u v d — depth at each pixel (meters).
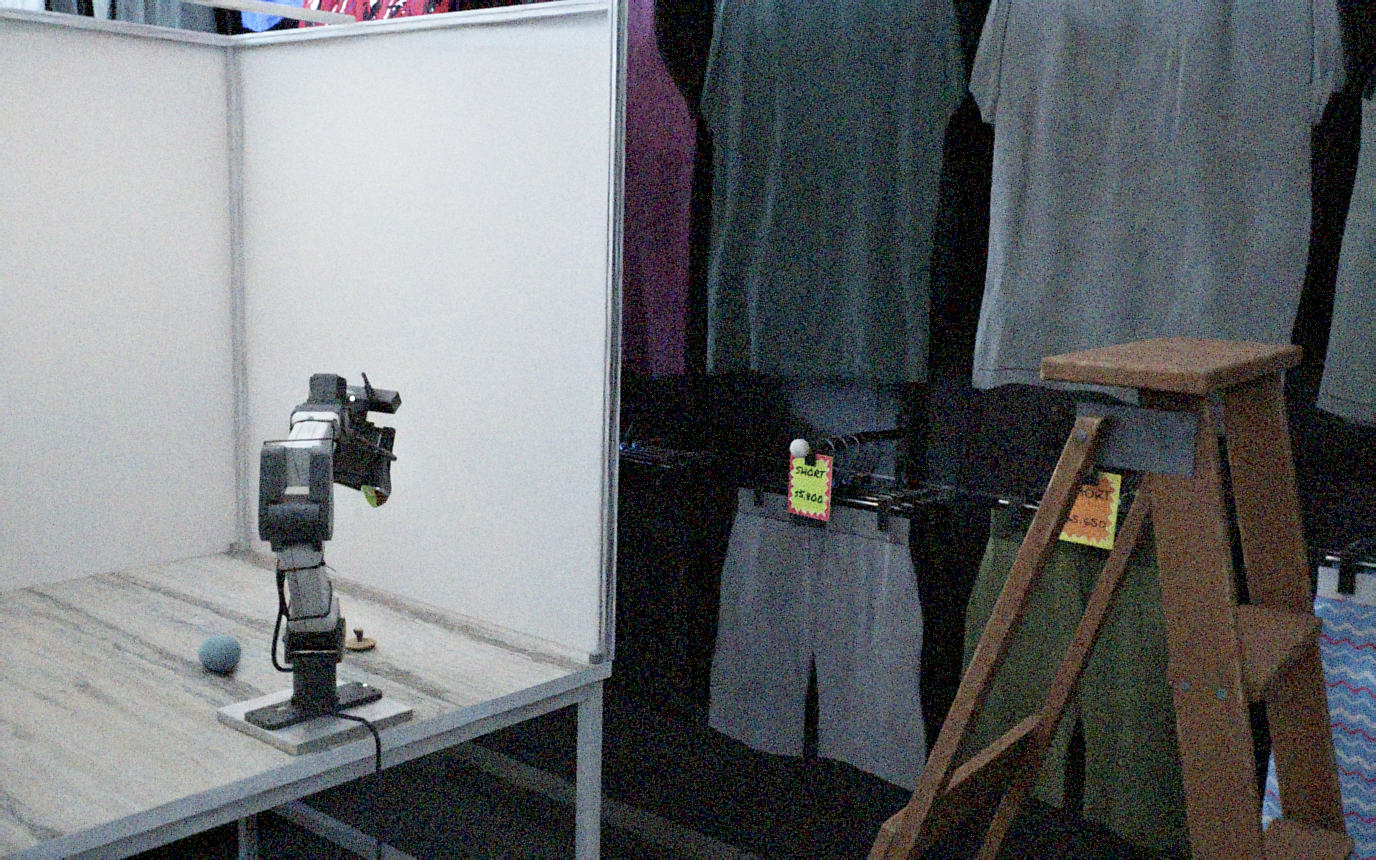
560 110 2.328
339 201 2.737
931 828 1.744
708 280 2.544
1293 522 1.696
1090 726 2.159
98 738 1.965
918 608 2.358
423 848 3.305
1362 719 1.892
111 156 2.741
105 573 2.839
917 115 2.222
